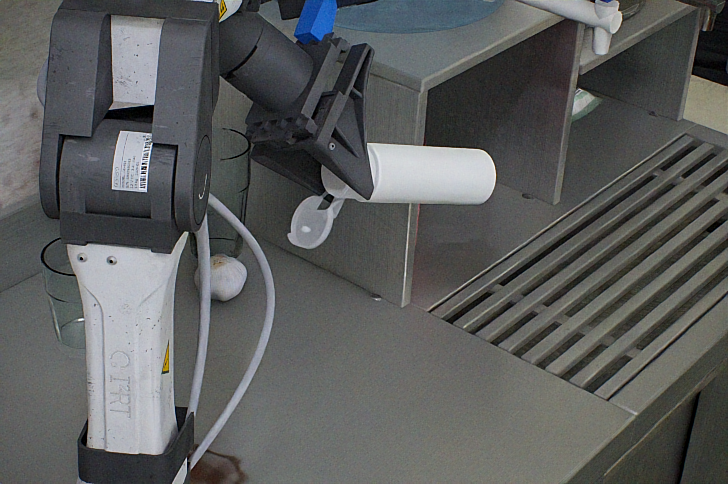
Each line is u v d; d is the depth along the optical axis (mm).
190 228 844
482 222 1565
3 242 1385
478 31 1382
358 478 1201
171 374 935
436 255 1503
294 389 1299
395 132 1330
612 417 1288
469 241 1531
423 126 1319
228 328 1373
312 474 1202
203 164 855
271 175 1464
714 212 1613
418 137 1319
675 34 1751
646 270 1503
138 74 861
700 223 1591
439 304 1432
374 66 1314
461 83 1619
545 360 1452
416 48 1341
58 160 832
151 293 861
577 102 1746
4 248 1389
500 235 1544
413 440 1247
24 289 1411
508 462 1229
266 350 1347
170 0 852
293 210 1463
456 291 1451
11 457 1201
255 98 1126
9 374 1295
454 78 1623
